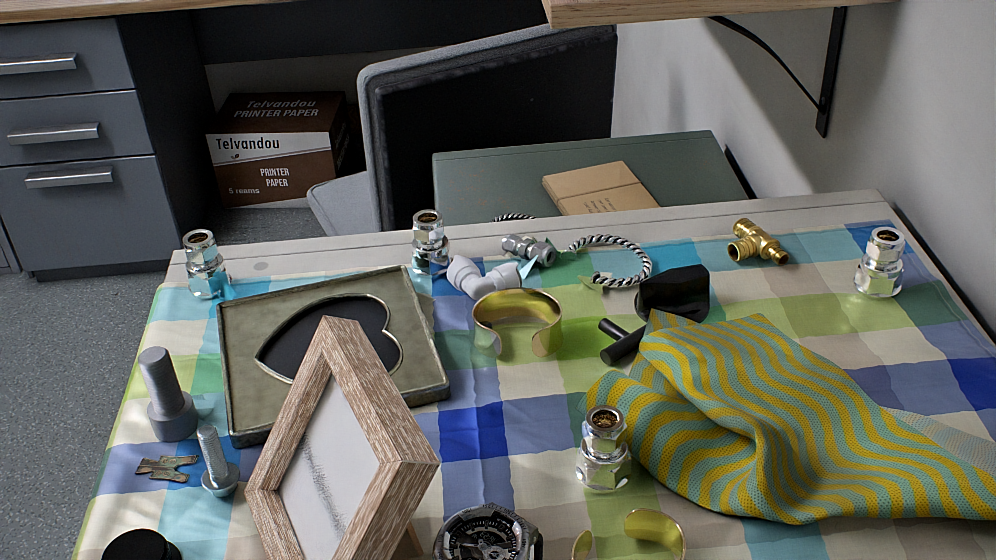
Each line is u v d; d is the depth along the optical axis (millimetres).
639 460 617
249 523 608
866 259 753
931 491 571
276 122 2737
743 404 647
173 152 2534
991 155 727
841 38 974
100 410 2188
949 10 767
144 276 2591
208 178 2877
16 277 2613
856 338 720
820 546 574
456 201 1274
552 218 867
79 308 2492
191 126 2738
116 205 2446
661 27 1752
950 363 686
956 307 744
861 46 933
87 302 2511
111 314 2466
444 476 631
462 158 1363
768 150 1230
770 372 673
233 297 790
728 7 829
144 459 653
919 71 824
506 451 646
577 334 737
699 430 629
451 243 843
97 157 2365
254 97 2869
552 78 1537
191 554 591
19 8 2129
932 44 799
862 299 754
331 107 2796
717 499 596
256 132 2695
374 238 855
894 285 746
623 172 1287
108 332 2409
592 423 594
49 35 2182
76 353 2350
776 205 868
